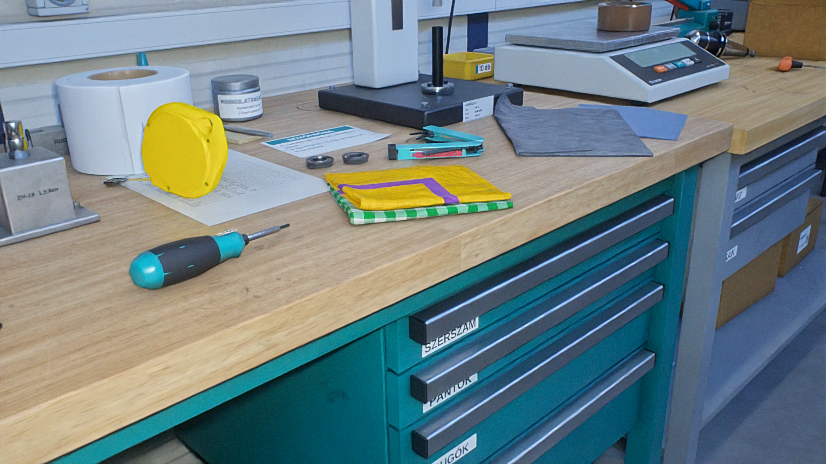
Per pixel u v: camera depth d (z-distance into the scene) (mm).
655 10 2369
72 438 452
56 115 1150
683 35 1887
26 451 433
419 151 906
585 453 1117
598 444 1142
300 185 817
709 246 1227
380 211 705
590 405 1036
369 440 819
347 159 891
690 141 970
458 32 1746
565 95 1368
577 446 1091
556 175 836
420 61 1681
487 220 705
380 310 689
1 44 1034
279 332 548
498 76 1445
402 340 740
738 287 1923
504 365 889
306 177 845
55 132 944
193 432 1203
